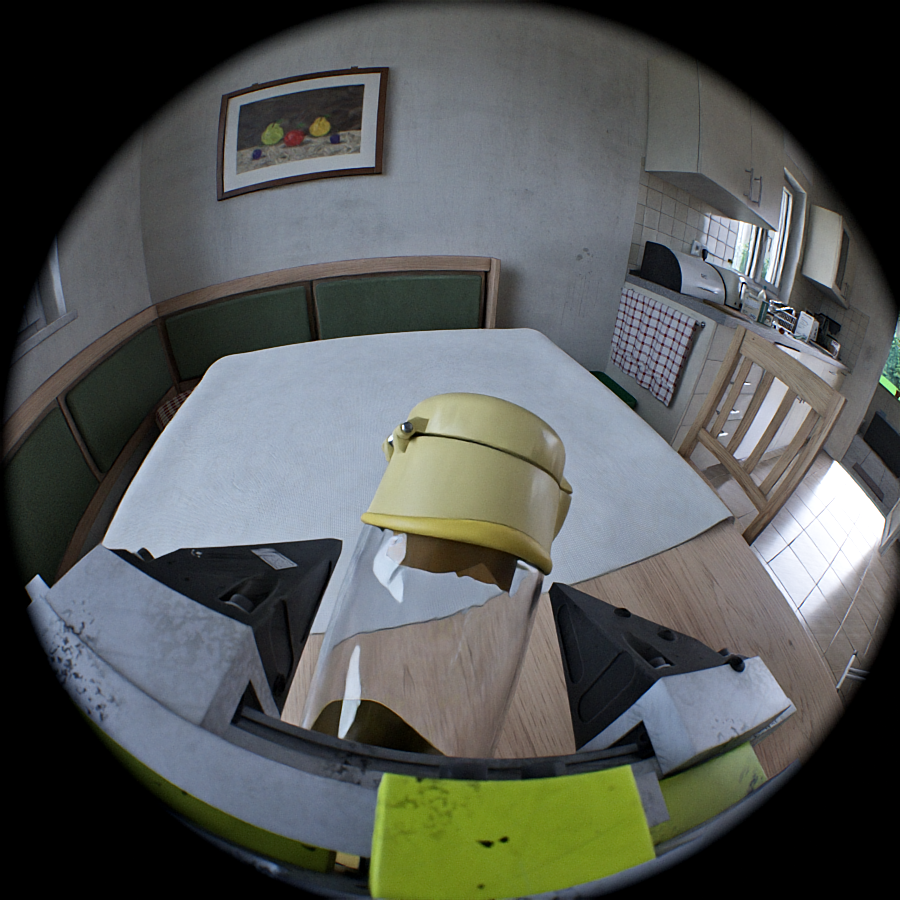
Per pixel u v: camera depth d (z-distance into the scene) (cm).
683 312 103.1
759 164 63.0
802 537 117.9
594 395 54.1
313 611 8.2
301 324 104.9
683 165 75.1
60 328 34.6
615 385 149.2
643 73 58.4
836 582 89.4
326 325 108.0
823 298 163.7
